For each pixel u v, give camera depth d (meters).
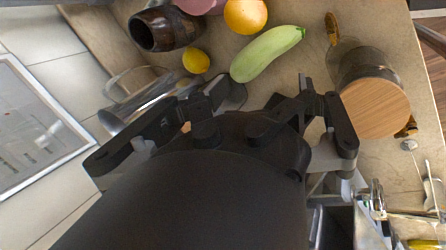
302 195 0.058
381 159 0.385
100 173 0.062
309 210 0.262
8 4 0.217
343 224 0.289
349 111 0.196
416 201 0.425
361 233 0.232
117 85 0.368
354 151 0.078
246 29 0.250
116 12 0.380
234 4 0.233
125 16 0.378
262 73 0.354
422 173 0.379
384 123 0.193
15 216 0.204
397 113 0.185
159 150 0.072
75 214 0.250
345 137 0.084
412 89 0.302
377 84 0.176
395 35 0.273
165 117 0.108
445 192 0.365
